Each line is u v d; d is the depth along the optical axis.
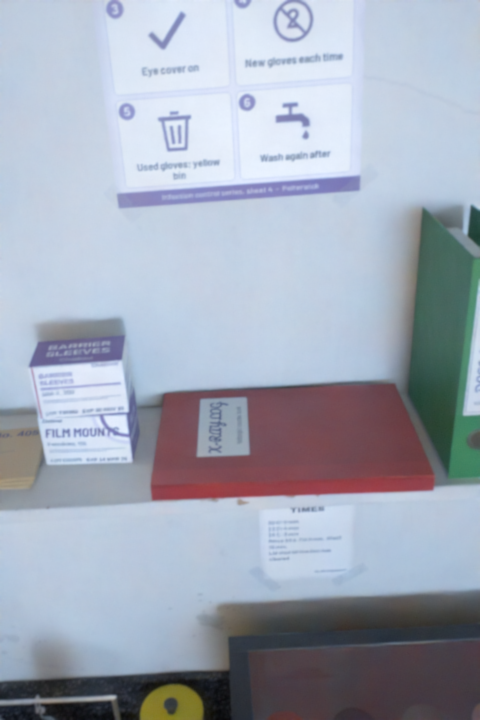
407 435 0.864
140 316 0.946
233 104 0.821
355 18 0.781
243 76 0.807
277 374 0.988
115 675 1.272
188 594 1.181
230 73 0.806
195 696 1.211
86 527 1.113
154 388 0.998
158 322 0.951
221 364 0.981
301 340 0.964
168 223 0.888
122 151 0.846
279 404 0.949
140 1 0.772
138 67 0.803
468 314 0.722
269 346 0.968
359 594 1.184
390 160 0.854
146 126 0.833
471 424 0.783
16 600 1.185
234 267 0.915
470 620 1.213
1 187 0.866
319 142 0.842
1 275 0.918
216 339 0.963
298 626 1.217
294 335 0.961
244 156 0.849
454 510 1.102
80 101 0.820
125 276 0.920
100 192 0.869
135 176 0.860
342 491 0.804
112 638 1.228
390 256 0.910
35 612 1.198
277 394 0.973
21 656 1.248
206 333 0.959
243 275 0.920
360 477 0.797
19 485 0.854
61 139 0.840
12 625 1.212
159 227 0.890
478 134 0.840
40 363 0.833
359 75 0.808
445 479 0.818
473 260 0.695
